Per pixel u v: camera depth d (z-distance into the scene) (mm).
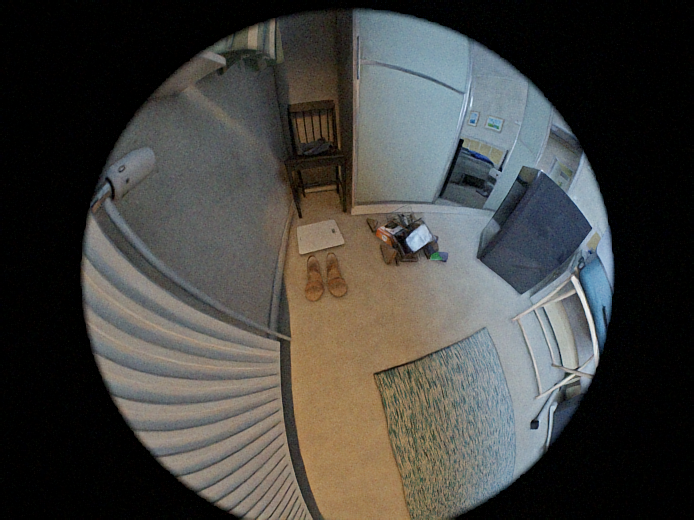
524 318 510
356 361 489
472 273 729
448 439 261
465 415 307
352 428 341
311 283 638
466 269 748
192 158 157
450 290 664
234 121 257
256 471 78
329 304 633
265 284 542
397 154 734
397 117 531
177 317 101
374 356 499
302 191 1251
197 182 195
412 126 573
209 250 257
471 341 488
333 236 882
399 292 665
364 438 315
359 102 456
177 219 159
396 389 413
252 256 464
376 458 261
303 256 813
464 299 628
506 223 512
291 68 370
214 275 270
